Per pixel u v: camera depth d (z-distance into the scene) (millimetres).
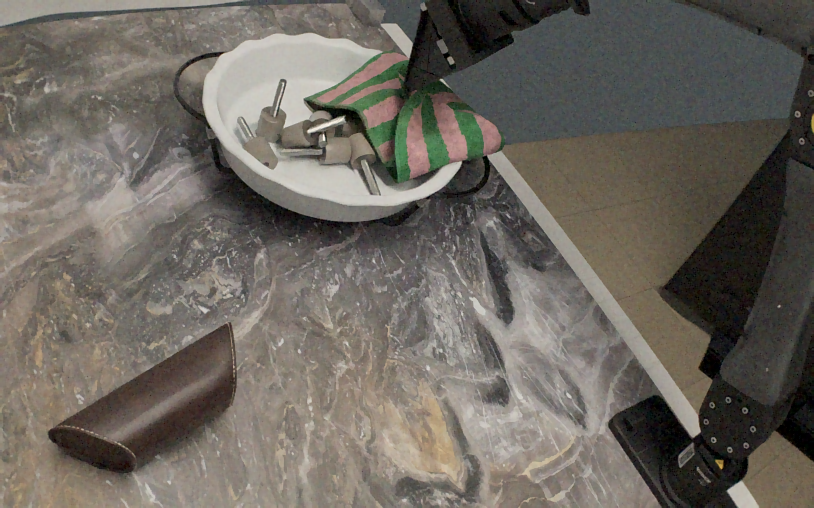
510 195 849
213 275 640
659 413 676
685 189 2424
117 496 481
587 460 637
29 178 638
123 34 824
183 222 667
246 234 683
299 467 547
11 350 522
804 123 438
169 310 601
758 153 2847
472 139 725
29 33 774
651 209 2267
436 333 679
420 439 599
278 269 669
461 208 806
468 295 724
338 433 579
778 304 504
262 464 539
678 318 1963
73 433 461
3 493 447
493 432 626
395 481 566
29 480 461
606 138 2458
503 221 814
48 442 486
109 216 642
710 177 2547
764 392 525
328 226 724
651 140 2564
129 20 847
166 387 496
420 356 656
